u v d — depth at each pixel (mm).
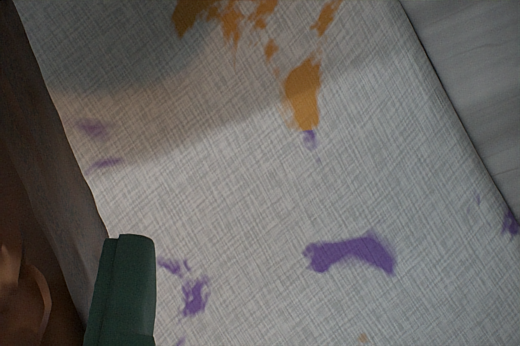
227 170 360
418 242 363
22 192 235
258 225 362
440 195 362
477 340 365
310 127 360
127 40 357
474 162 361
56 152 277
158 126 359
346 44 358
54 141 278
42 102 276
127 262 247
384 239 363
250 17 357
